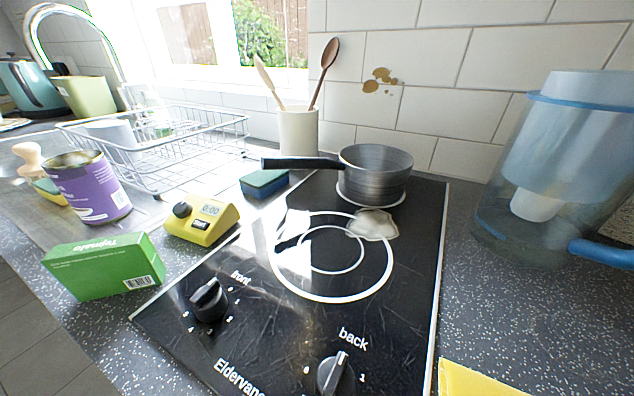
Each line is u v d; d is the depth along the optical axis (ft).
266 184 1.469
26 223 1.249
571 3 1.125
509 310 0.852
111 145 1.290
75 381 3.093
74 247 0.790
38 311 3.926
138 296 0.893
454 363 0.670
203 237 1.073
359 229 1.206
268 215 1.312
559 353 0.730
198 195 1.239
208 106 2.723
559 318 0.827
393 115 1.774
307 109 1.864
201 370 0.669
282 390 0.630
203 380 0.649
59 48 3.756
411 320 0.798
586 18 1.125
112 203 1.266
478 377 0.631
